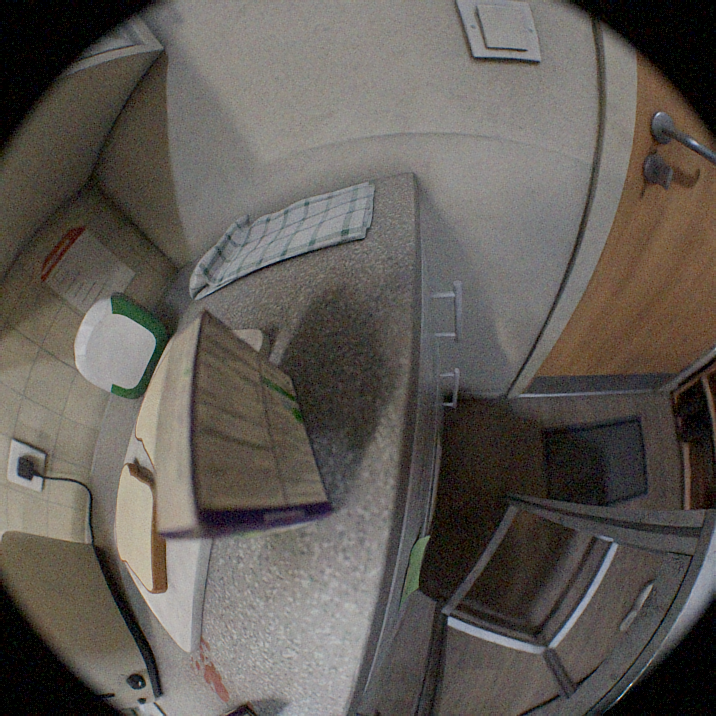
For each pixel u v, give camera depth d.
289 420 0.109
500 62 0.074
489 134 0.167
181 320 0.273
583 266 0.275
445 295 0.286
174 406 0.061
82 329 0.135
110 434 0.248
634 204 0.136
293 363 0.149
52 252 0.143
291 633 0.068
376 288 0.155
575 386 0.703
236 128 0.186
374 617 0.068
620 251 0.219
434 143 0.201
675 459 0.368
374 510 0.093
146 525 0.103
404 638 0.536
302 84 0.138
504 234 0.298
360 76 0.129
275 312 0.183
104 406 0.295
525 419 0.824
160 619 0.070
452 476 0.838
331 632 0.066
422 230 0.334
